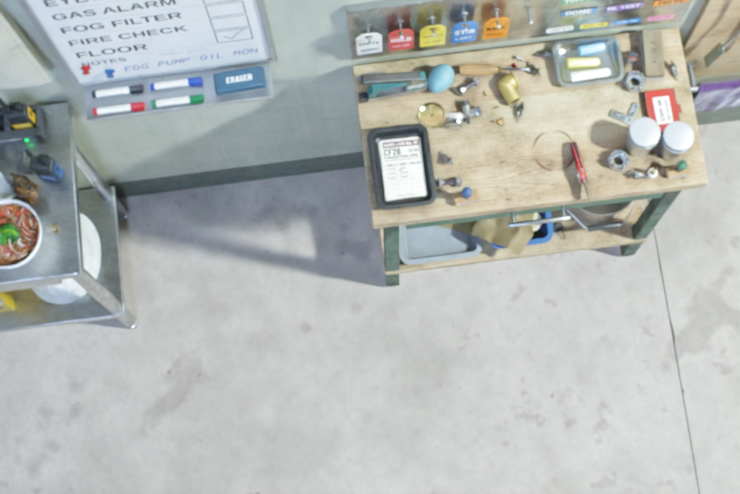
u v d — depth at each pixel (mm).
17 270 3260
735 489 4032
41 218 3290
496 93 3356
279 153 4031
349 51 3315
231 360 4134
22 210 3223
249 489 4043
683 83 3359
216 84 3225
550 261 4199
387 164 3302
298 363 4131
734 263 4194
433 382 4115
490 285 4183
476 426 4083
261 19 3015
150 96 3255
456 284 4184
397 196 3283
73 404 4105
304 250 4213
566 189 3298
